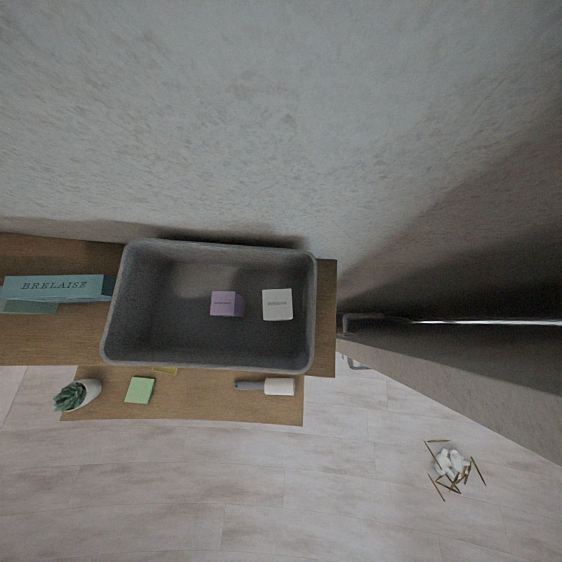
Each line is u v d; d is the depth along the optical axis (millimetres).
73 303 397
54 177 237
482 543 1562
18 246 416
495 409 188
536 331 639
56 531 1563
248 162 183
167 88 135
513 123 146
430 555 1544
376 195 215
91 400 826
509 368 218
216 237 351
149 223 320
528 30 109
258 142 163
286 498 1578
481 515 1584
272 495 1580
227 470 1604
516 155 169
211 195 235
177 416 840
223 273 405
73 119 166
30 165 223
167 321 389
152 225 326
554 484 1624
